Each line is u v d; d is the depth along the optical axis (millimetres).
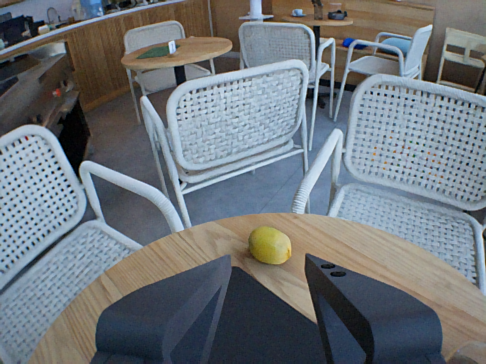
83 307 330
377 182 896
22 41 2131
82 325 310
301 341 285
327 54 2715
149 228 1488
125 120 2599
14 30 2241
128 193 1731
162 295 85
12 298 664
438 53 2514
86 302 336
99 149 2204
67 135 2047
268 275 360
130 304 77
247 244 402
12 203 681
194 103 838
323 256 376
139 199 1679
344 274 102
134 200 1675
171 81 1990
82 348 286
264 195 1638
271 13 3345
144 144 2198
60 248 805
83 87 2753
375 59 2218
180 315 77
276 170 1816
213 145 981
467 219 784
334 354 94
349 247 384
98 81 2876
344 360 91
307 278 134
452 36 2005
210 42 1517
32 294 683
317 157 697
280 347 282
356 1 2590
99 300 338
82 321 314
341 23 2006
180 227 671
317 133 2153
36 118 1221
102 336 67
